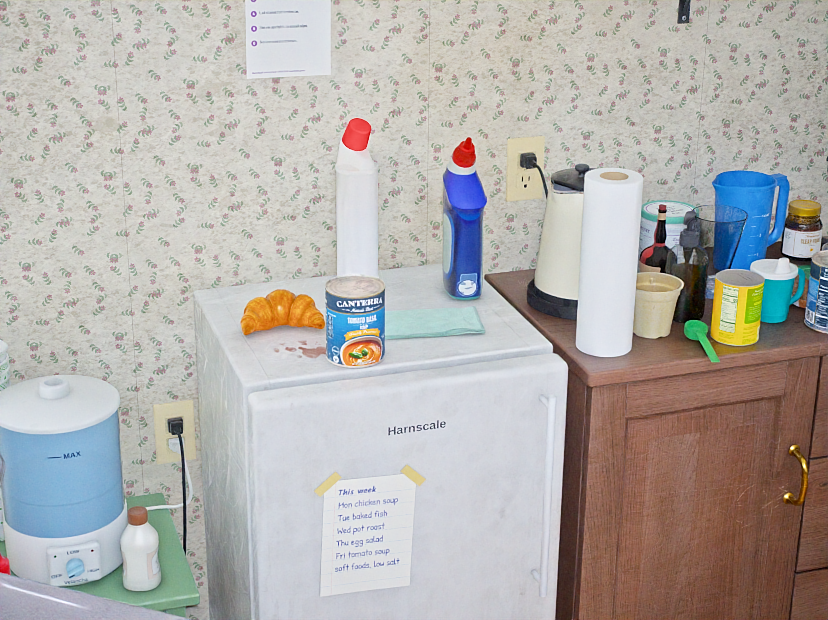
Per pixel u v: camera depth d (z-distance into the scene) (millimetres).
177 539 2468
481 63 2542
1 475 2215
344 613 2253
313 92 2467
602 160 2684
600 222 2251
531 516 2298
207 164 2454
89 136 2376
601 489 2372
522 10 2531
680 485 2421
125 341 2521
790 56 2729
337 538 2200
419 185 2588
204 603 2757
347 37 2451
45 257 2425
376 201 2408
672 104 2688
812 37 2729
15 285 2426
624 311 2306
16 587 1856
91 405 2282
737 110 2735
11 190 2368
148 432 2595
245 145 2463
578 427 2361
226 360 2240
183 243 2490
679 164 2738
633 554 2446
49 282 2442
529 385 2210
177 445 2585
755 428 2427
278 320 2307
